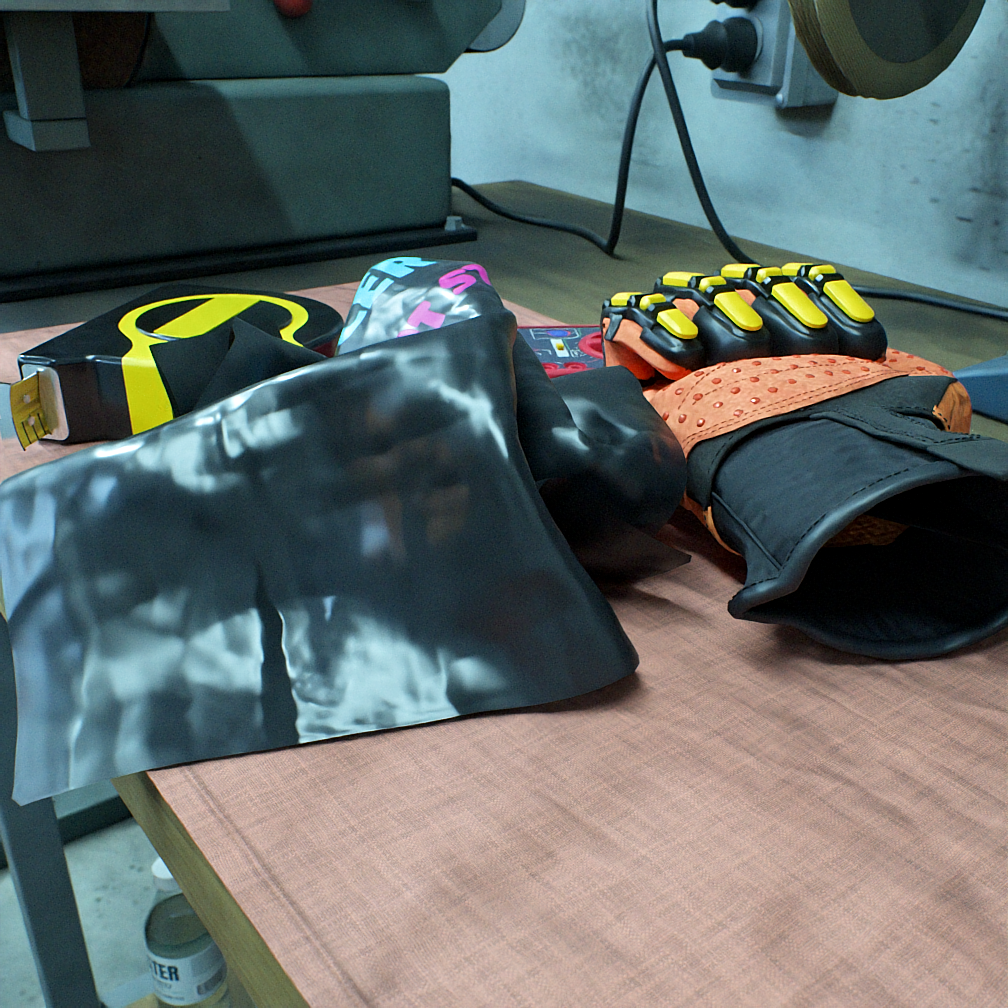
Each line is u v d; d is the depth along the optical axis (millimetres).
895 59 558
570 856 251
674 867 249
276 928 229
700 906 239
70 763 273
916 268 746
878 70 554
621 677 296
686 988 220
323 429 308
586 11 926
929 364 429
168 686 291
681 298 417
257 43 710
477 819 261
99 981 1317
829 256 799
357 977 219
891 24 547
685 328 394
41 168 624
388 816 261
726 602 355
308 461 307
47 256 644
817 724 299
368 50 758
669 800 269
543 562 285
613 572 347
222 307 493
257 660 297
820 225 798
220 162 685
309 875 243
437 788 270
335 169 734
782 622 312
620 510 337
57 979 996
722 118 843
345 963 222
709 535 397
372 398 302
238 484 301
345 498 307
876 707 307
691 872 248
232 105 676
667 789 273
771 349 395
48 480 301
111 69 636
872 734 296
